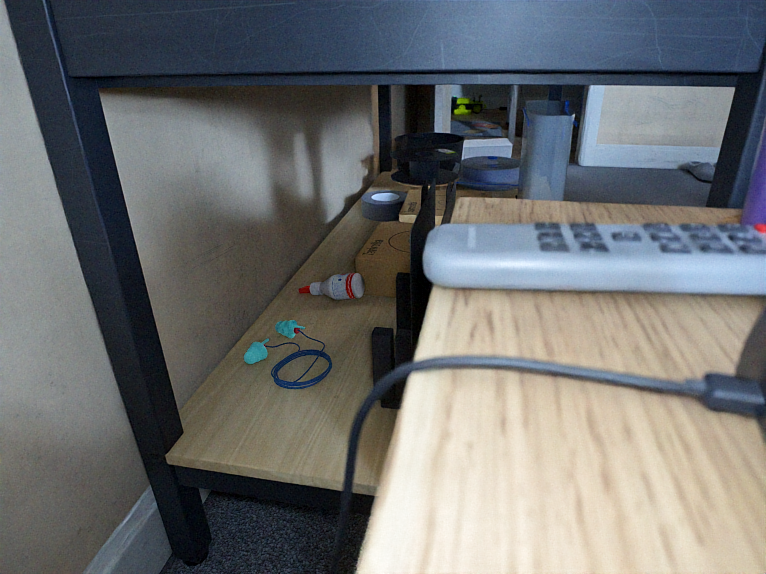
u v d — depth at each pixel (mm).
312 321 888
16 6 402
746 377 151
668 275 208
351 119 1555
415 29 359
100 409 589
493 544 114
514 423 150
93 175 463
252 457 601
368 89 1736
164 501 650
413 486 129
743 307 209
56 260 513
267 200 1004
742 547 111
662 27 329
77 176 461
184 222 731
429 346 188
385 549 113
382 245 998
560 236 228
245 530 761
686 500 123
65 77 424
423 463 136
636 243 221
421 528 118
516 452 139
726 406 146
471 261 220
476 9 346
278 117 1026
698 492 125
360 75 413
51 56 415
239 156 878
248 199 923
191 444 622
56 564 536
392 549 113
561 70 353
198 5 380
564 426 148
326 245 1210
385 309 922
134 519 654
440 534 117
